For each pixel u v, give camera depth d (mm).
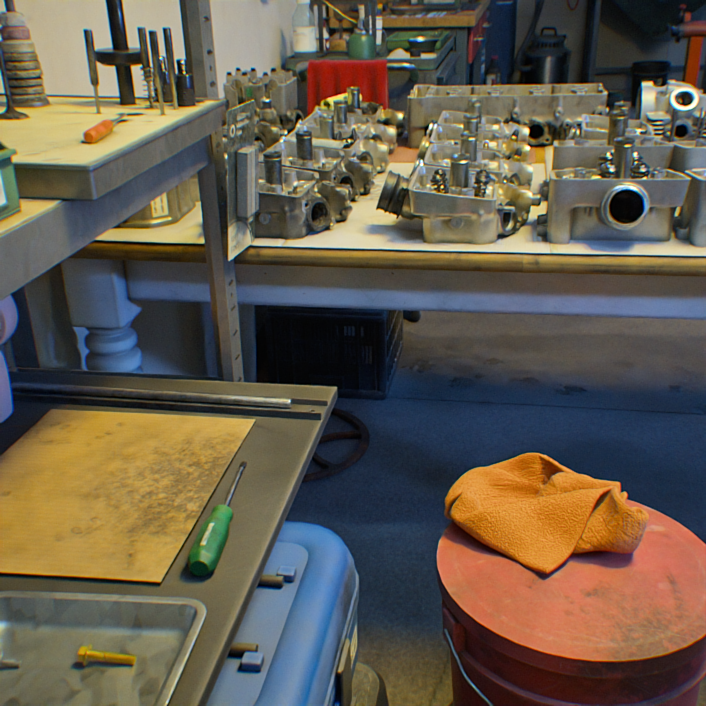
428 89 2069
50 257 811
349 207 1440
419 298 1426
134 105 1145
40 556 948
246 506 1032
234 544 967
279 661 975
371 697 1173
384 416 2494
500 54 6925
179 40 2085
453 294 1416
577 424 2434
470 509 1115
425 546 1947
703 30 4585
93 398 1268
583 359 2817
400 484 2174
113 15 1105
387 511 2070
